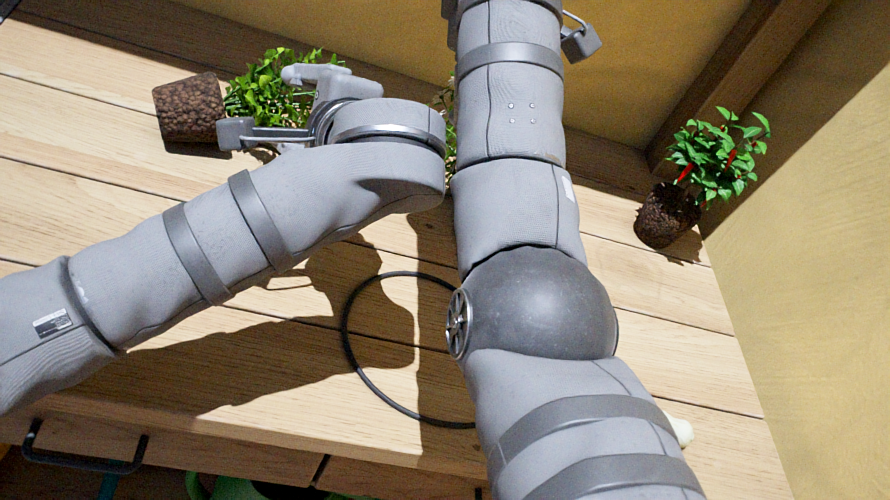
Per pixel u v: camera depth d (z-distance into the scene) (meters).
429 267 0.787
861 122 0.845
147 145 0.755
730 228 1.033
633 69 1.028
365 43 0.993
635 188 1.048
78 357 0.444
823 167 0.886
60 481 1.120
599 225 0.955
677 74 1.034
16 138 0.699
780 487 0.761
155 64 0.845
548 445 0.310
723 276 1.023
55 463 0.601
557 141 0.460
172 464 0.684
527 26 0.466
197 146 0.781
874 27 0.861
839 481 0.756
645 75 1.035
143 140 0.758
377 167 0.469
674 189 0.951
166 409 0.575
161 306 0.459
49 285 0.438
